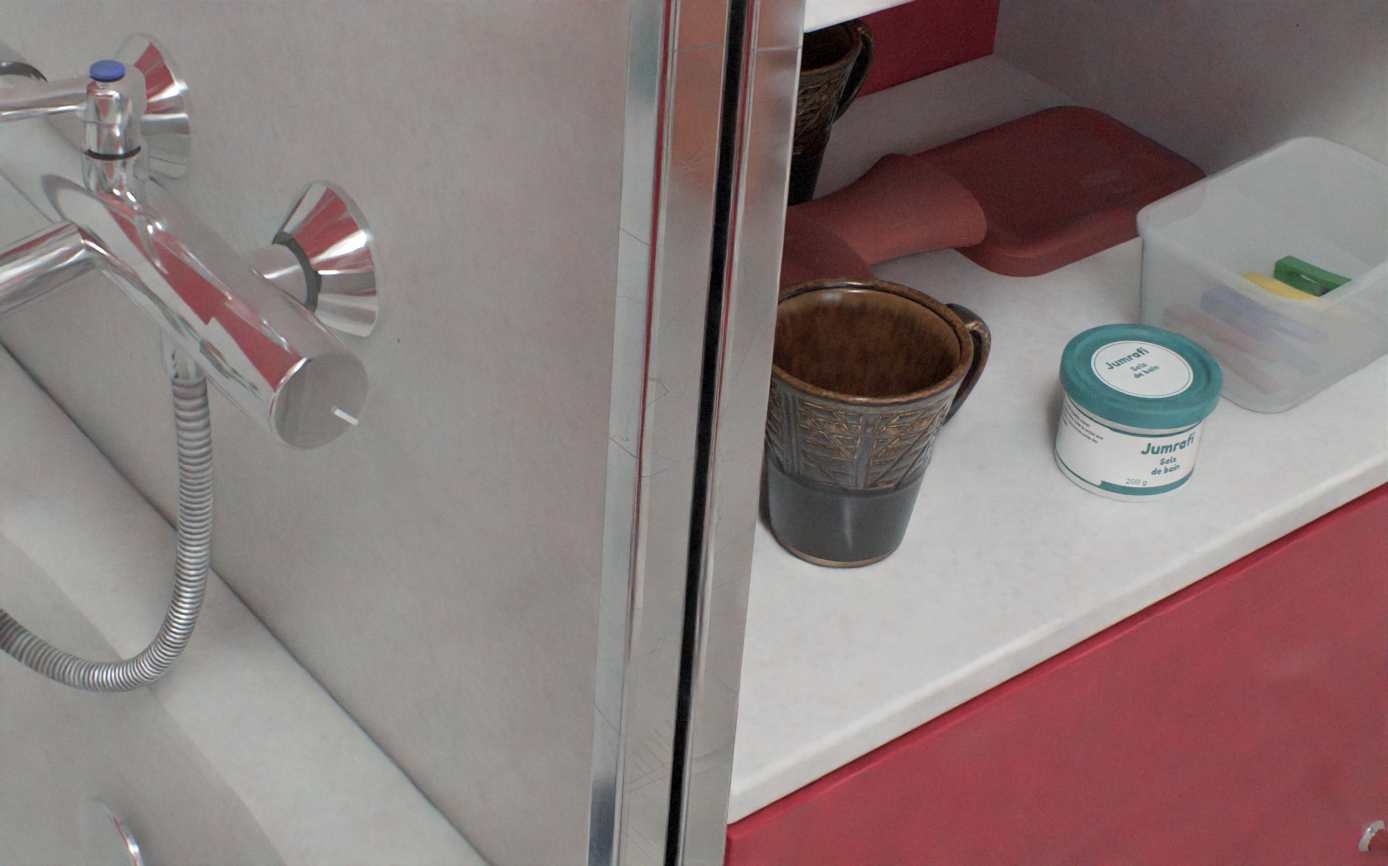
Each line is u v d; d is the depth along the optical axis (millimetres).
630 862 835
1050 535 1037
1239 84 1276
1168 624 1045
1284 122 1260
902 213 1183
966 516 1045
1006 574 1013
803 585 999
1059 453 1075
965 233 1195
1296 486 1078
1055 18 1369
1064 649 1003
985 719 985
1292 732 1182
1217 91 1290
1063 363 1054
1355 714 1219
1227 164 1301
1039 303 1191
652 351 712
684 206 689
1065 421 1064
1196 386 1047
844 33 1209
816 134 1200
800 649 965
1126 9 1324
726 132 689
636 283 703
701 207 694
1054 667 1003
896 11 1347
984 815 1025
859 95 1362
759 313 727
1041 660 995
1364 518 1115
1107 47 1344
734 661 808
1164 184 1276
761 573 1004
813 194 1265
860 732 933
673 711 807
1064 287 1205
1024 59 1400
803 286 1003
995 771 1012
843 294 1009
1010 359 1148
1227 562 1055
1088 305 1193
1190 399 1039
